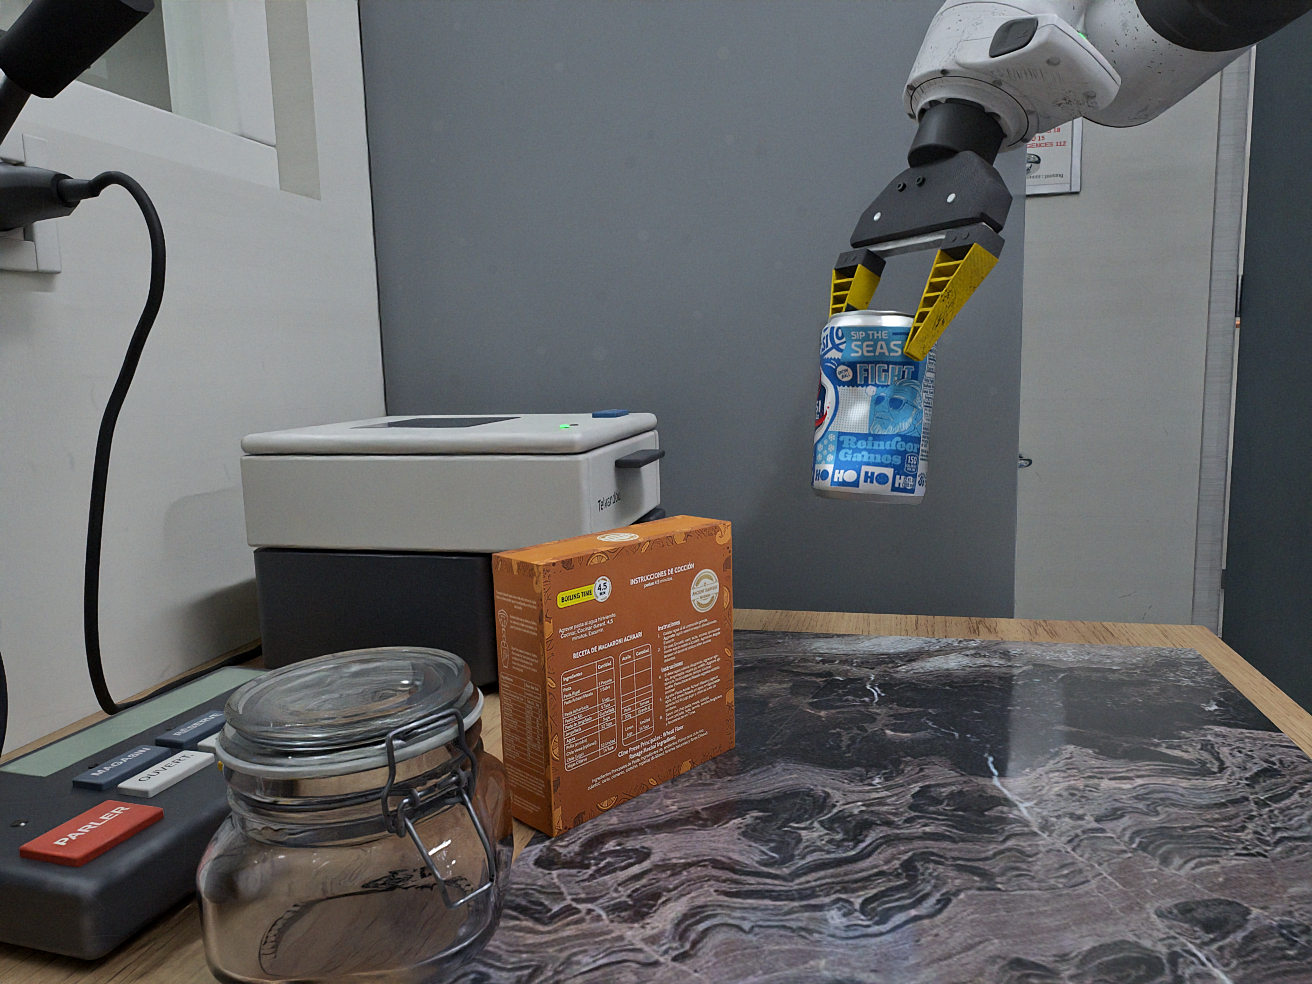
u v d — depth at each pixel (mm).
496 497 580
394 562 603
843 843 407
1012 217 789
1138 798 441
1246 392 1922
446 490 587
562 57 856
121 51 3763
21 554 547
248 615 745
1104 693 576
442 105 888
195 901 380
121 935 342
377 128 907
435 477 587
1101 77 511
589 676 426
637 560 443
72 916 331
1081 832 412
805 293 836
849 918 353
